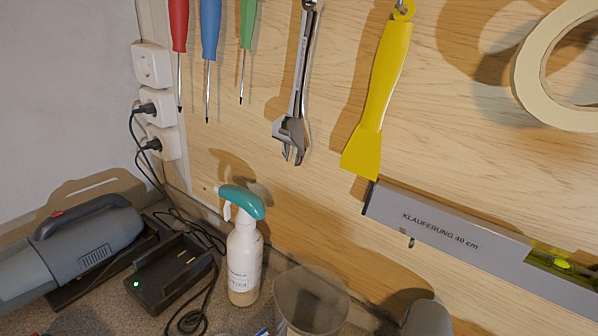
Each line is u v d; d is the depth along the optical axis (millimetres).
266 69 376
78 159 537
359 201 375
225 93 440
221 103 455
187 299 505
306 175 411
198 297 511
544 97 175
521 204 267
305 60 301
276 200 473
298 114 330
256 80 394
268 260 588
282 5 326
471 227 278
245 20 319
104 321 452
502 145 257
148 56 510
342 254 434
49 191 514
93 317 455
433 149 293
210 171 553
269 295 533
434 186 308
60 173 519
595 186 230
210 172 555
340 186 383
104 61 513
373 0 270
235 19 373
